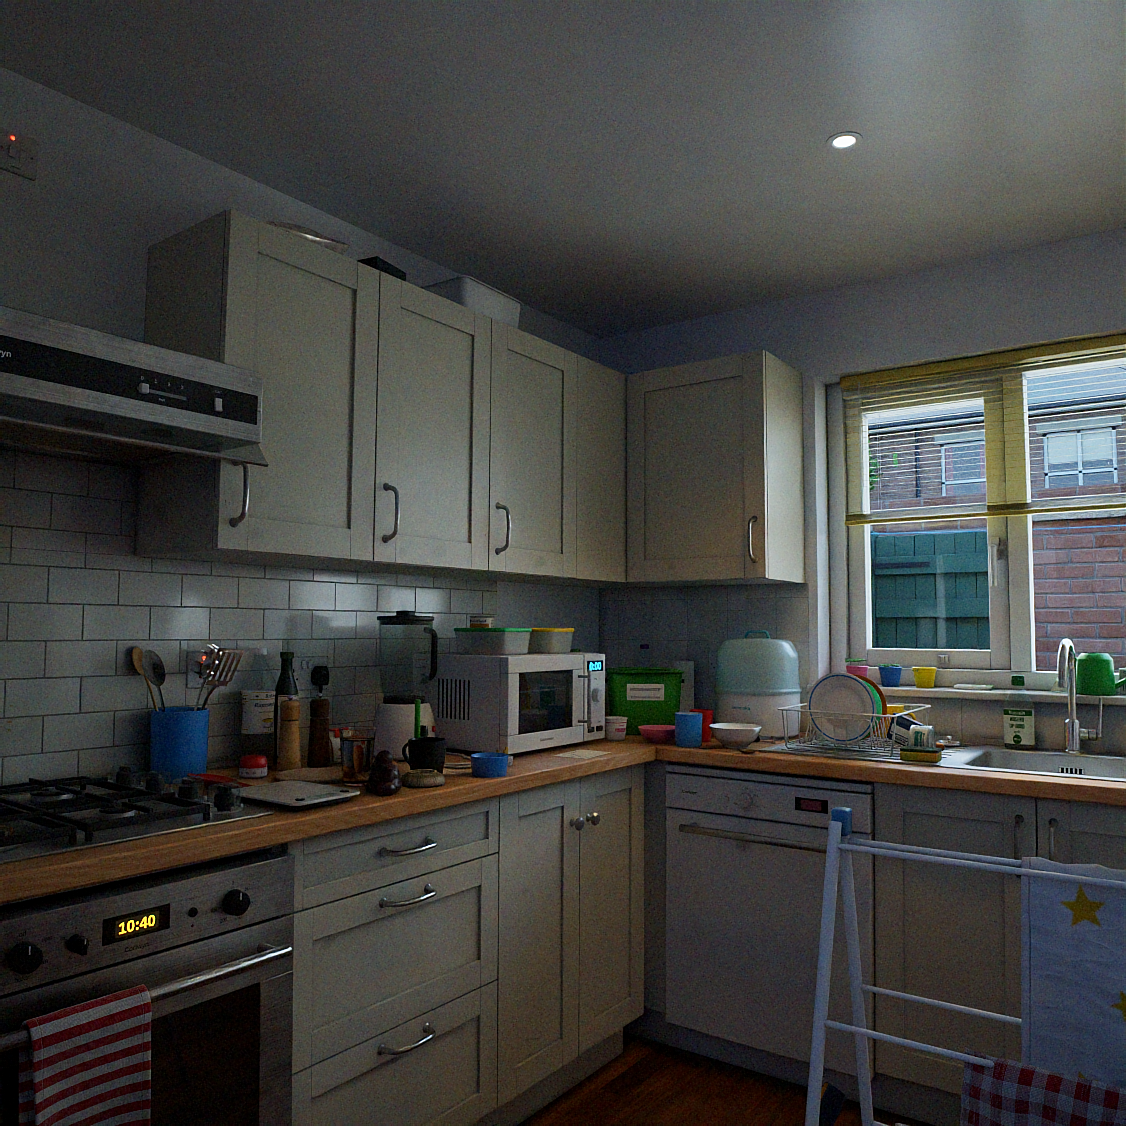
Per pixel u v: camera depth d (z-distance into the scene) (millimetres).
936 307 2821
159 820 1547
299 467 1997
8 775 1774
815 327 3057
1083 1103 902
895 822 2250
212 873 1479
